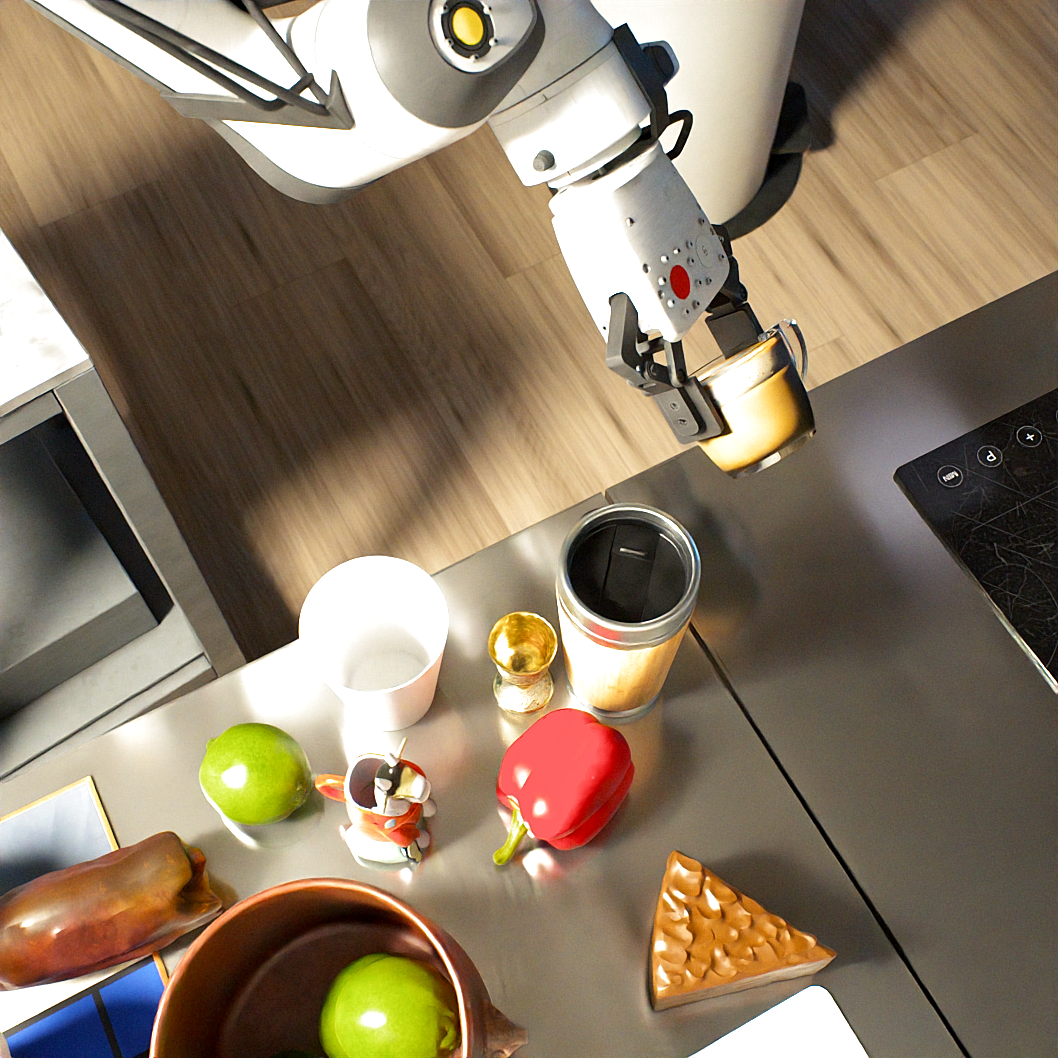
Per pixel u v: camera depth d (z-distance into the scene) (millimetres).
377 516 2002
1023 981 890
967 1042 876
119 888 861
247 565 1973
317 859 931
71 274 2194
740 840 931
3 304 1151
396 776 843
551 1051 877
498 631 917
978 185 2231
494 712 972
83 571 1620
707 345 2115
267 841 937
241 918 780
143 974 900
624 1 1790
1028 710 965
